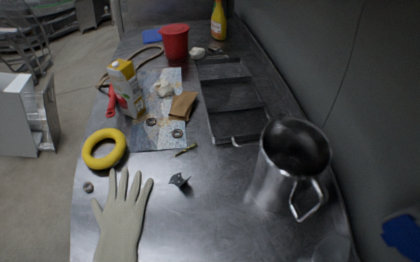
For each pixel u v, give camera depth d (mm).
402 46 248
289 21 680
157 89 741
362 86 385
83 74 2543
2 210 1225
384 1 264
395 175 284
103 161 537
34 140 1610
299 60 676
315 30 534
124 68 558
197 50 898
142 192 510
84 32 3781
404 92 255
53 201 1339
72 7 3629
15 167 1510
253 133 616
